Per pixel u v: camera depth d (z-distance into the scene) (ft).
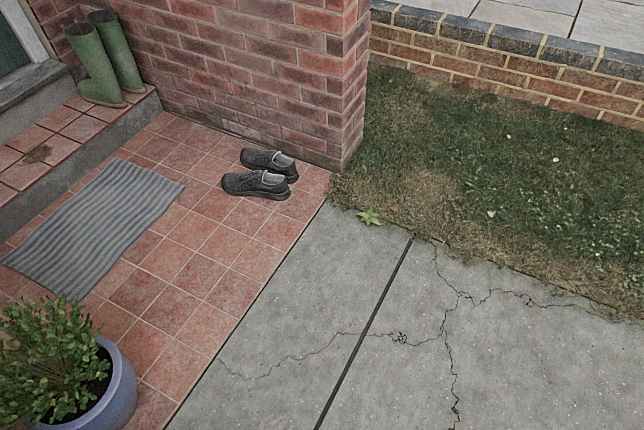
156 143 6.575
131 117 6.530
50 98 6.285
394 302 4.802
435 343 4.493
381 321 4.663
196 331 4.628
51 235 5.478
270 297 4.880
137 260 5.228
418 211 5.530
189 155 6.388
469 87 6.822
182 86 6.381
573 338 4.490
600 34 7.924
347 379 4.283
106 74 5.912
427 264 5.104
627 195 5.478
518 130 6.260
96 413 3.434
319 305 4.801
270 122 6.000
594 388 4.172
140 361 4.437
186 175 6.125
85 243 5.384
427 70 7.049
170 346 4.530
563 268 5.012
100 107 6.390
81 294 4.912
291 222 5.538
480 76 6.687
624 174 5.657
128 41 6.246
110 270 5.147
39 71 6.141
